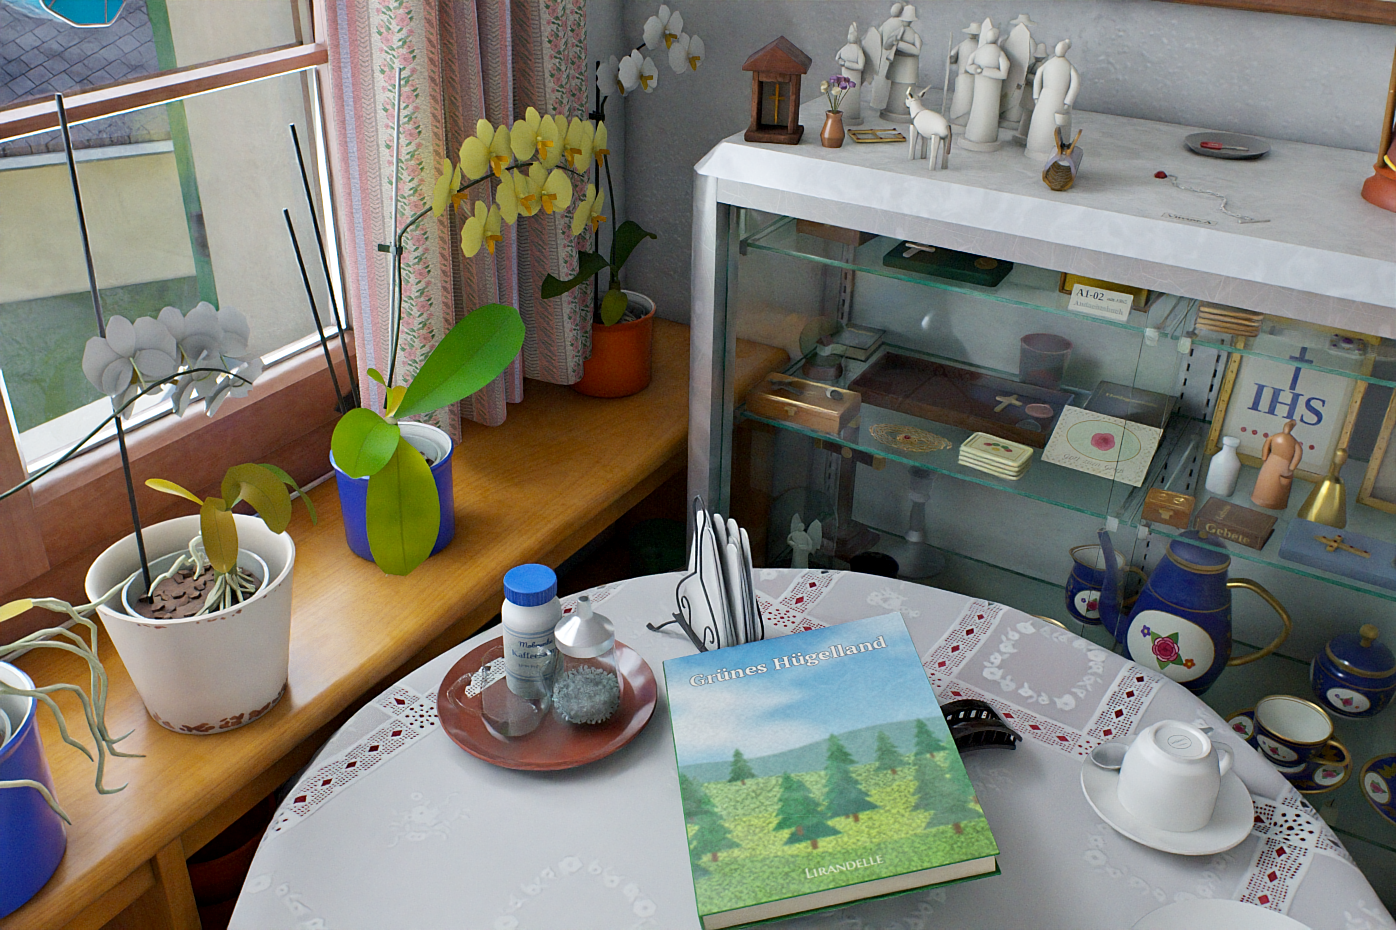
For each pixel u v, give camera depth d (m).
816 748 1.103
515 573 1.205
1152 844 1.071
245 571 1.196
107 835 1.054
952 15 1.602
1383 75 1.391
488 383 1.530
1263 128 1.474
